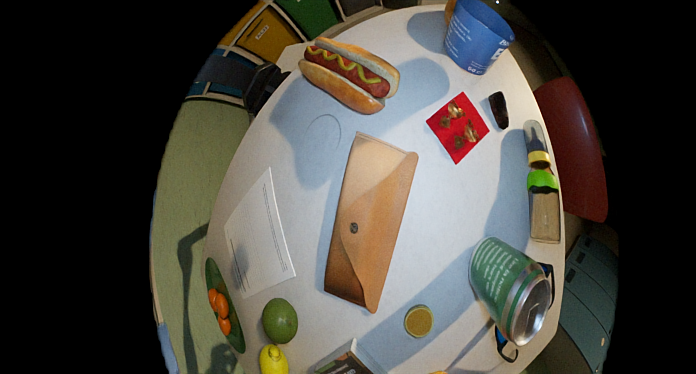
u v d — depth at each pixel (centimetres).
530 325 9.1
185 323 15.6
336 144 17.7
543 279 7.8
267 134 17.3
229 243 22.7
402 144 17.2
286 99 15.8
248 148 17.9
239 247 22.5
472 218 18.4
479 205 17.9
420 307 20.1
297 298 23.4
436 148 16.9
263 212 20.3
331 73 11.5
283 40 39.5
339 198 17.8
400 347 23.8
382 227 18.8
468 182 17.4
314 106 16.3
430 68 13.9
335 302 22.8
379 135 17.1
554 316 20.6
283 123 16.9
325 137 17.5
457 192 17.9
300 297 23.3
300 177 18.9
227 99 38.8
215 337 30.3
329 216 19.9
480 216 18.2
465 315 21.7
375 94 12.4
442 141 16.3
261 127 17.0
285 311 20.1
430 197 18.4
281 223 20.7
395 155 17.1
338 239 18.4
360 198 16.9
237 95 46.9
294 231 20.8
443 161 17.2
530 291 8.2
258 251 22.1
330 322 23.8
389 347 23.9
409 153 16.8
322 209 19.8
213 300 23.8
